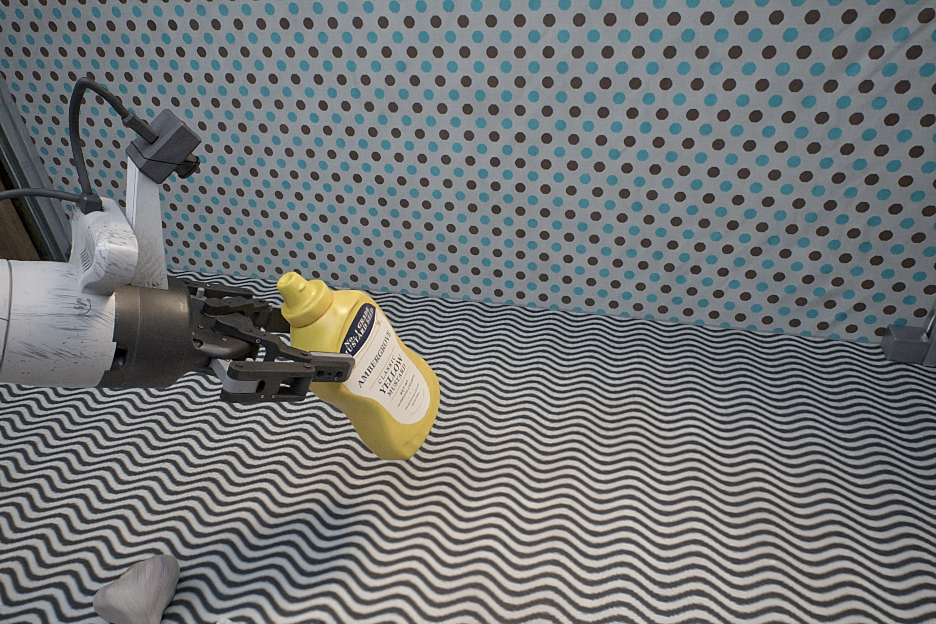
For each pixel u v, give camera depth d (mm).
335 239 980
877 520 604
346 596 566
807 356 818
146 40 875
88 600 576
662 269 856
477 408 767
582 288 907
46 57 937
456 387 803
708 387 777
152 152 340
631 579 565
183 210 1032
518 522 624
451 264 946
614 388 785
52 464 725
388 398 512
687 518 617
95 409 804
